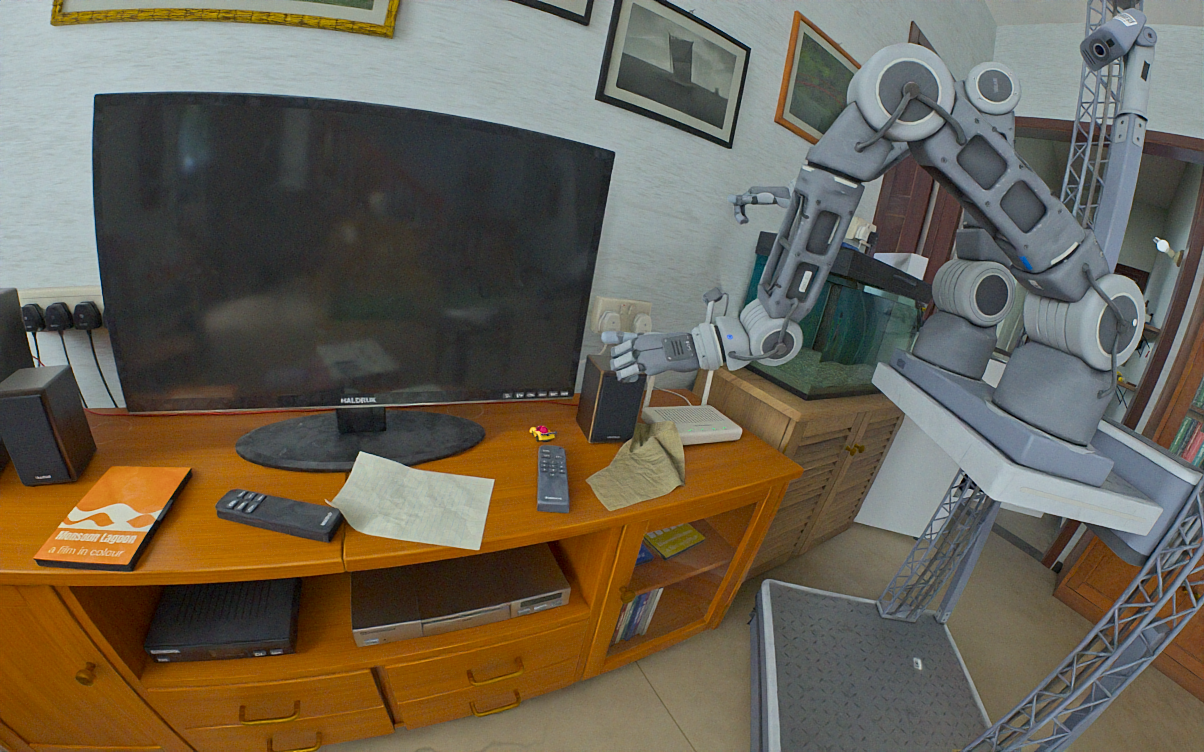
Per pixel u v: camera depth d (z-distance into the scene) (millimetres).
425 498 519
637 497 613
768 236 1040
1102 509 311
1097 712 322
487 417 769
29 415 253
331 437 564
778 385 1039
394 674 515
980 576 1355
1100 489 314
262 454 486
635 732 752
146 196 314
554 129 762
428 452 597
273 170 388
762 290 492
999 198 303
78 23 255
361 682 490
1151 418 1019
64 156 334
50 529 245
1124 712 632
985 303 534
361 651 496
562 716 765
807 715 664
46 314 366
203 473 430
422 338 573
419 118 449
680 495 643
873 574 1350
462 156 496
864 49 1032
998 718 737
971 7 1215
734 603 1170
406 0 528
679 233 1007
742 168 1013
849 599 997
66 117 311
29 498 257
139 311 355
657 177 914
